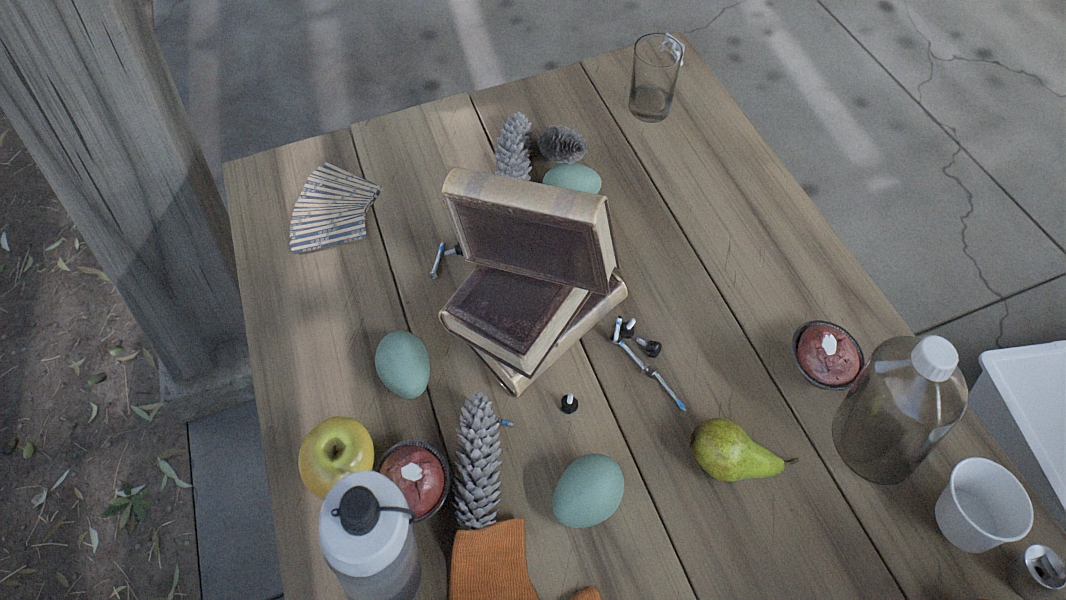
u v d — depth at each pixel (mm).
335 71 2423
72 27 1047
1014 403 1504
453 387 956
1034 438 1460
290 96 2355
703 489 873
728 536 841
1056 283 1890
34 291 1929
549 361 949
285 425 929
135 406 1732
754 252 1075
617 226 1108
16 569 1522
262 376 970
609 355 980
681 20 2552
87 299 1911
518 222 900
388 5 2629
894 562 821
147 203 1294
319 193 1150
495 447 864
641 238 1094
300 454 848
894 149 2175
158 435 1688
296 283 1056
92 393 1753
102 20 1055
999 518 834
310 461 833
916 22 2525
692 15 2567
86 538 1556
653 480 880
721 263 1064
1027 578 781
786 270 1055
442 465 865
